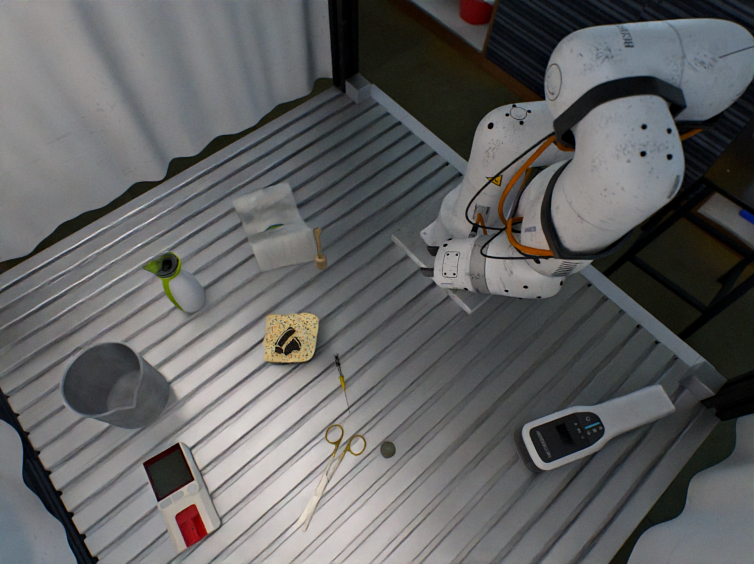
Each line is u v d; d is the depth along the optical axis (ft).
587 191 1.233
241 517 2.066
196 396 2.294
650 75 1.179
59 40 2.039
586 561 2.037
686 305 5.929
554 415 2.135
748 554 1.492
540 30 6.507
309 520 2.059
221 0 2.368
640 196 1.154
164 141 2.813
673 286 5.293
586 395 2.363
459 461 2.201
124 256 2.641
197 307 2.403
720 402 2.258
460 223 2.410
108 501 2.076
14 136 2.201
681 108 1.222
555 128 1.309
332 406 2.295
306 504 2.098
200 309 2.498
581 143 1.237
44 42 2.023
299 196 2.851
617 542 2.074
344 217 2.841
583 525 2.099
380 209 2.849
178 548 1.942
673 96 1.191
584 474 2.195
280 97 3.150
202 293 2.401
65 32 2.012
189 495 2.026
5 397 3.499
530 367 2.422
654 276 5.373
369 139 3.077
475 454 2.218
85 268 2.583
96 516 2.049
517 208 1.883
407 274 2.636
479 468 2.191
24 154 2.288
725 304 4.949
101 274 2.570
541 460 2.039
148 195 2.815
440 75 7.653
